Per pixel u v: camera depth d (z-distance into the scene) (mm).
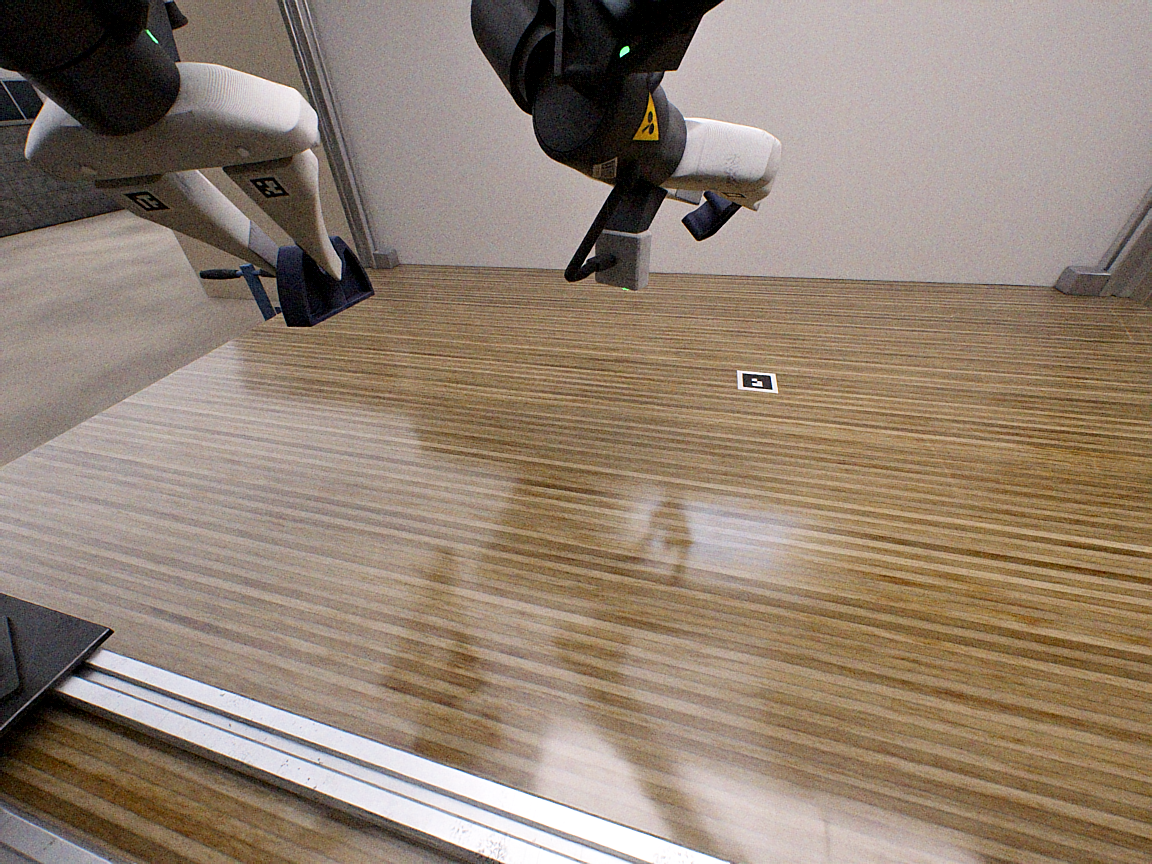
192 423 575
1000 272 765
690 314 751
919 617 322
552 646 321
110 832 252
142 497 469
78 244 5479
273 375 664
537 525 410
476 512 426
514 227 943
